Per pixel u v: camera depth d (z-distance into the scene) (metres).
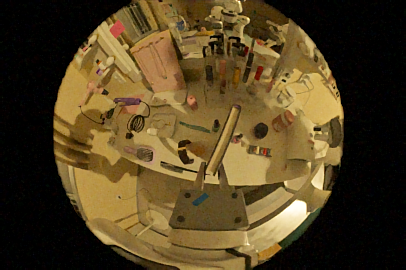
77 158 0.181
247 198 0.603
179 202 0.064
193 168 0.301
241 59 0.220
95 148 0.464
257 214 0.662
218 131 0.320
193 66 0.307
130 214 0.698
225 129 0.124
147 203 0.936
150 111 0.414
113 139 0.400
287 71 0.165
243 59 0.215
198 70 0.358
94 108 0.425
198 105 0.374
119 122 0.452
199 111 0.364
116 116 0.482
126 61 0.239
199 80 0.422
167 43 0.193
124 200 0.706
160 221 0.787
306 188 0.154
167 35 0.163
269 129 0.291
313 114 0.302
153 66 0.279
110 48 0.117
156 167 0.322
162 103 0.400
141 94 0.477
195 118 0.357
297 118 0.212
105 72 0.195
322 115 0.215
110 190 0.544
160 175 1.050
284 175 0.221
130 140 0.386
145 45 0.184
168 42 0.190
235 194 0.066
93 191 0.297
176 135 0.349
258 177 0.249
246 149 0.289
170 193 0.957
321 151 0.216
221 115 0.343
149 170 1.094
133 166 1.015
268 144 0.276
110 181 0.586
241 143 0.299
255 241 0.130
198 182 0.109
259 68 0.175
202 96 0.385
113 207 0.474
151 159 0.321
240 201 0.058
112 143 0.401
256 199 0.577
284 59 0.142
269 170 0.247
